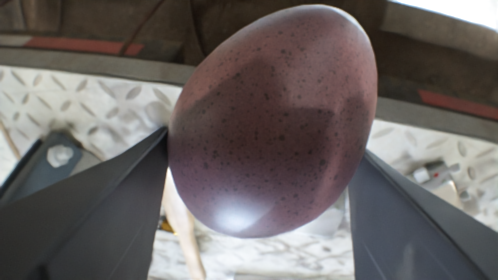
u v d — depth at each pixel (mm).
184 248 408
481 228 59
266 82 76
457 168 285
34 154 310
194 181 85
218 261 492
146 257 88
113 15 1145
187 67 321
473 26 968
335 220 338
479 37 988
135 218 78
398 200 75
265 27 84
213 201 84
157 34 1179
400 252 71
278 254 454
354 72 80
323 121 77
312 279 493
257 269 492
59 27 1193
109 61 320
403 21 1013
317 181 81
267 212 82
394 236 75
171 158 92
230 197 81
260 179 78
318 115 76
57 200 55
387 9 998
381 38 1067
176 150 88
